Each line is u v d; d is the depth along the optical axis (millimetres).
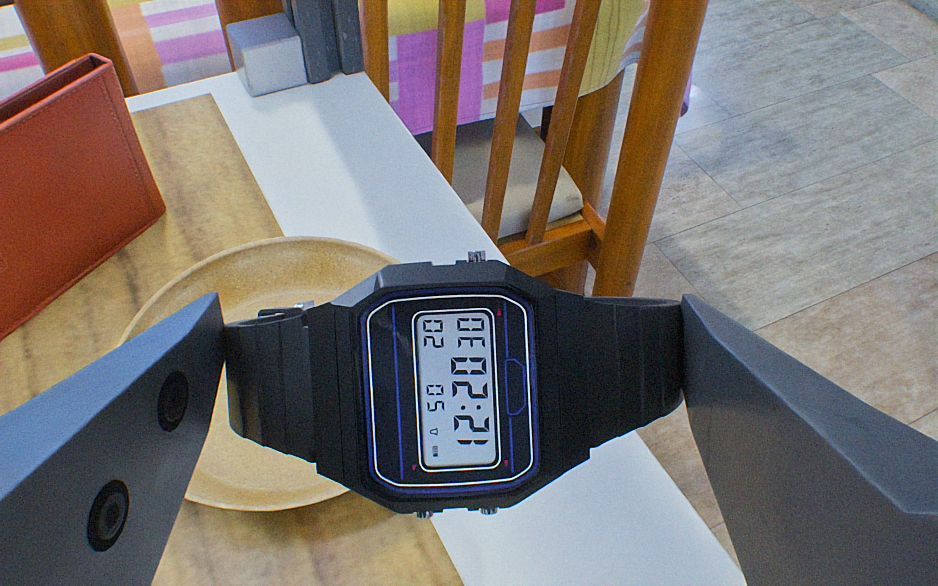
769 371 101
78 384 94
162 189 446
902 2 2520
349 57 523
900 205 1848
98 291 393
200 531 311
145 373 98
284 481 322
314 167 467
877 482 79
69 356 366
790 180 1897
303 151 477
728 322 116
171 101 507
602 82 1100
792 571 95
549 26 993
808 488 90
